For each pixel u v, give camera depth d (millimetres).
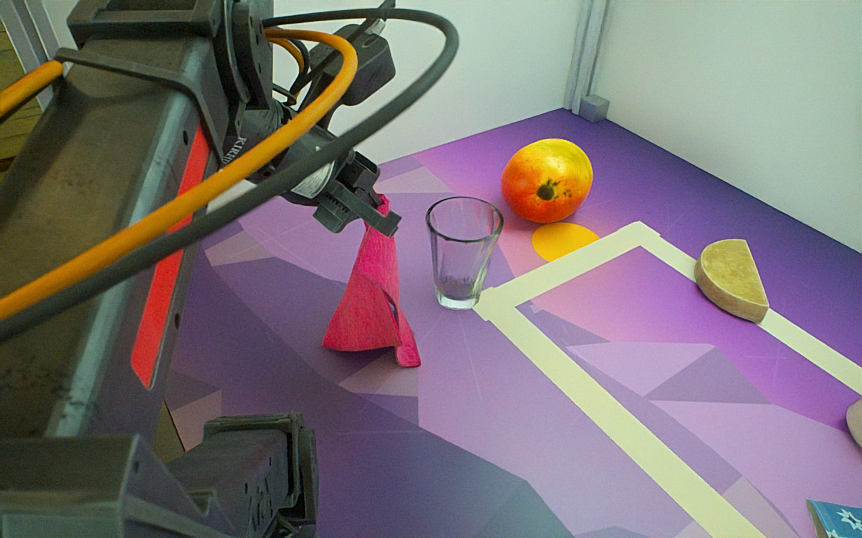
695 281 744
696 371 632
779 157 842
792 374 631
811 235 824
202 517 157
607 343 661
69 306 119
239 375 617
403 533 493
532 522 502
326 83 388
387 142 930
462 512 508
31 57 564
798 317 698
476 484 528
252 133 340
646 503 516
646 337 669
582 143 1014
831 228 816
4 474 111
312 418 578
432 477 533
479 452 553
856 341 669
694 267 765
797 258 784
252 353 640
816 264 775
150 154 185
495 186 904
